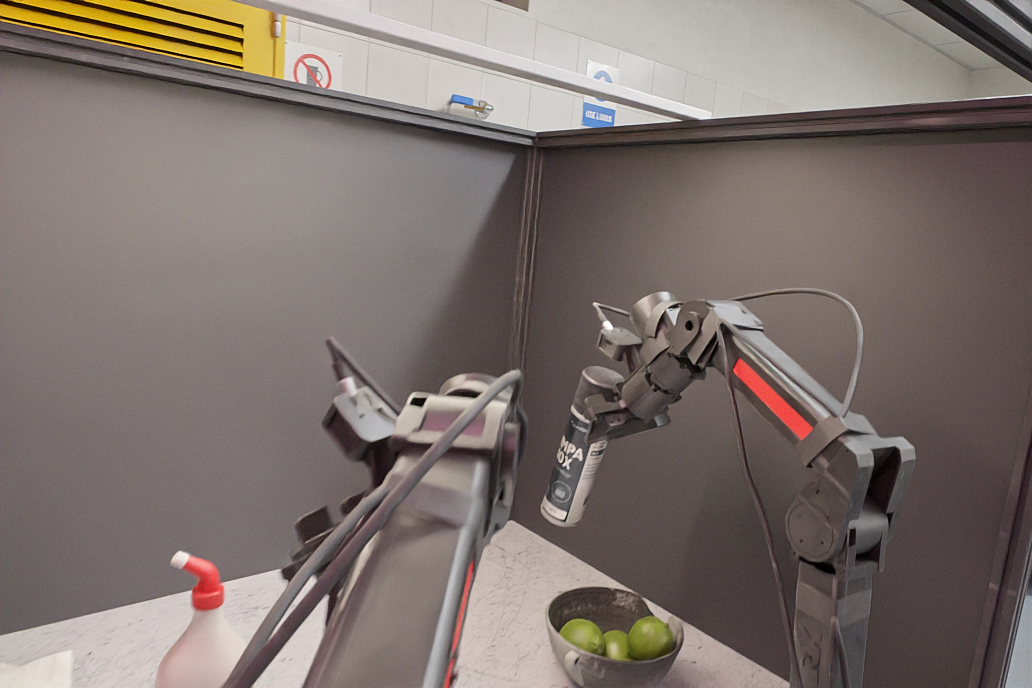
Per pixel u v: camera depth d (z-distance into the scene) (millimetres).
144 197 1037
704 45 2582
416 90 1888
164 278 1073
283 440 1241
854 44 3228
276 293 1186
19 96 925
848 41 3191
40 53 907
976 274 863
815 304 1023
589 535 1397
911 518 931
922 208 908
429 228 1349
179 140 1052
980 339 862
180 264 1084
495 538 1488
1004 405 845
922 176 907
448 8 1904
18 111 927
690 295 1191
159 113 1029
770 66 2857
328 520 535
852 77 3268
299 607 249
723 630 1163
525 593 1273
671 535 1239
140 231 1041
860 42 3258
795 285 1045
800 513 663
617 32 2302
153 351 1082
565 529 1451
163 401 1104
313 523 525
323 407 1278
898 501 659
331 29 1716
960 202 874
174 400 1114
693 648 1146
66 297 998
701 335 785
